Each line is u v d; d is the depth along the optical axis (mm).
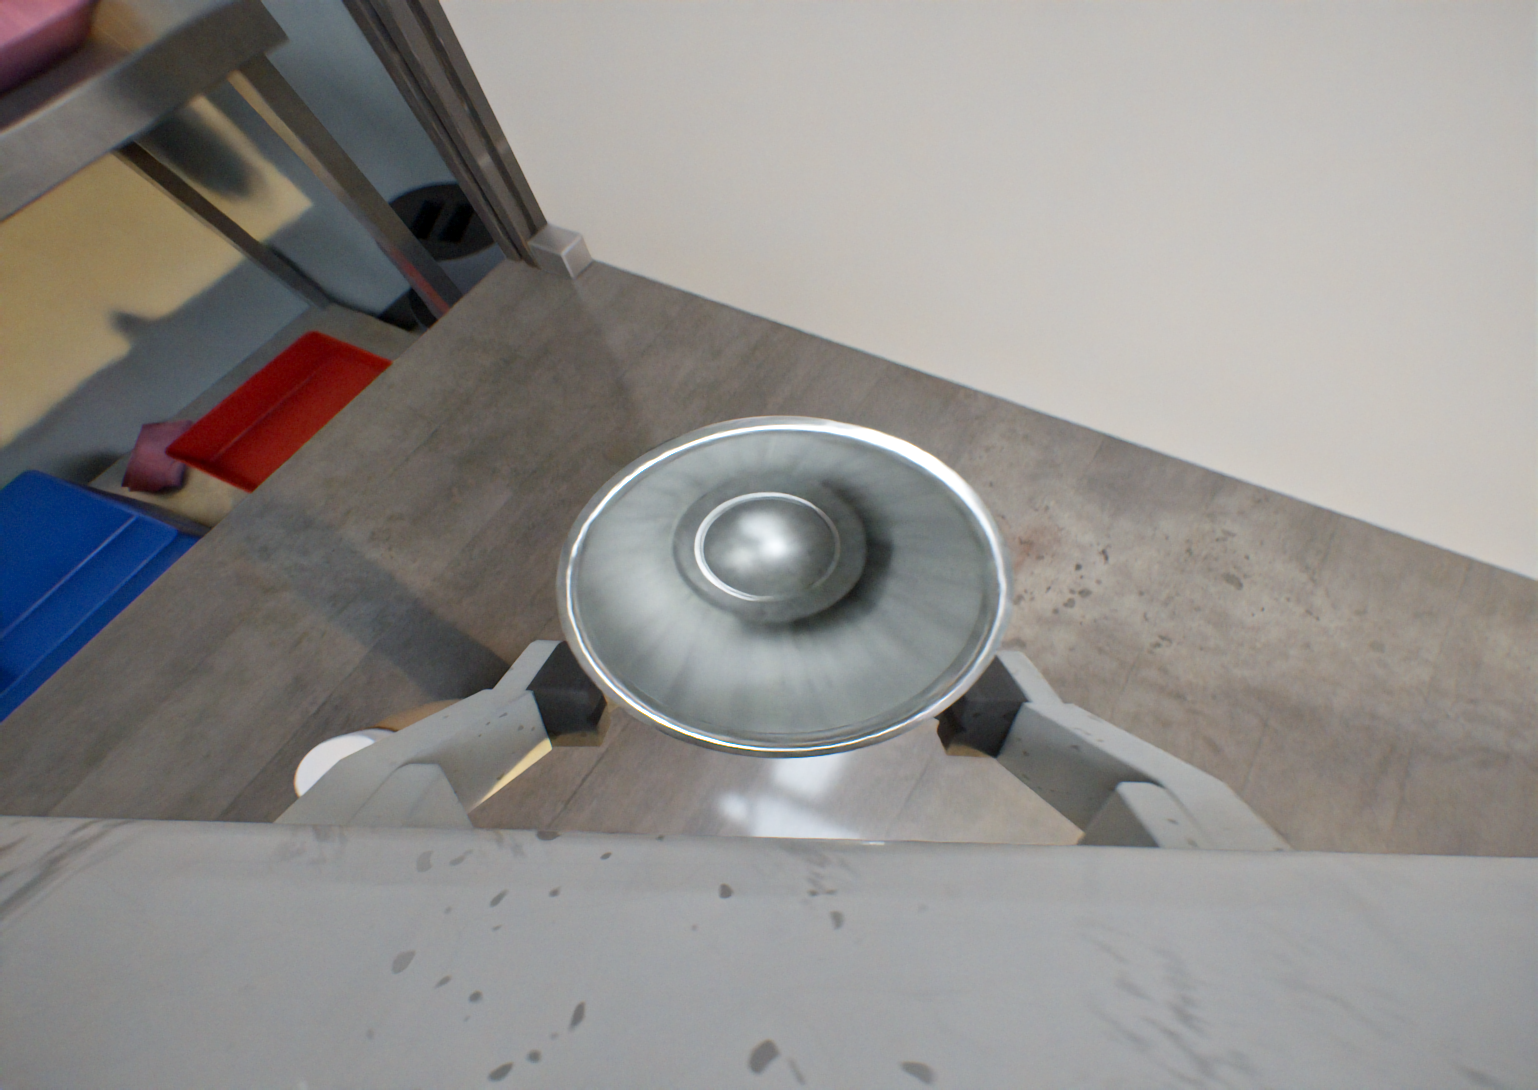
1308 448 401
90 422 971
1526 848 377
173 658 409
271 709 398
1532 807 385
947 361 469
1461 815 383
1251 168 251
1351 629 425
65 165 409
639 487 101
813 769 389
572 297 519
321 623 419
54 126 394
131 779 383
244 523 444
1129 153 264
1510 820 383
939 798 384
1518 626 427
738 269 462
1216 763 393
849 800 383
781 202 376
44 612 916
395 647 413
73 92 392
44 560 895
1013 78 254
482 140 414
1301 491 449
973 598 89
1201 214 278
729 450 112
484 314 512
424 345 500
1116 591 433
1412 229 249
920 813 381
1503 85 197
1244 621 426
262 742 391
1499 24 184
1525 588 437
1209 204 272
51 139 396
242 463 1007
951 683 68
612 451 468
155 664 408
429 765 65
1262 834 58
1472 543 428
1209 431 425
